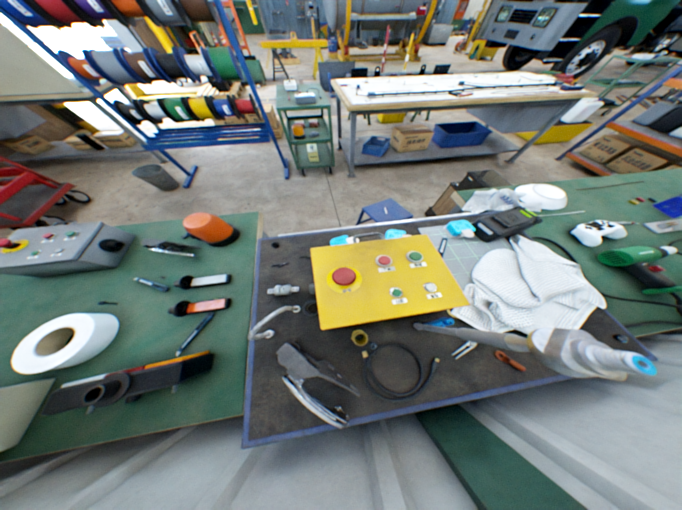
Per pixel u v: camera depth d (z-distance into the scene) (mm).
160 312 497
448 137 2115
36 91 1556
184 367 354
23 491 295
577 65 3982
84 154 2162
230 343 453
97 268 557
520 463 194
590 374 94
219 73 1300
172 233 661
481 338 169
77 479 303
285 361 256
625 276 563
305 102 1455
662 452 198
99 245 544
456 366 311
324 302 275
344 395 288
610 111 3235
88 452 381
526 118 1833
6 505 271
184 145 1646
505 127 1916
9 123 1877
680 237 654
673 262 592
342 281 264
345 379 289
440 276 301
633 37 3628
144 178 1804
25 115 1997
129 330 470
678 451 196
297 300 377
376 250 331
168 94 3854
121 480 281
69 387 332
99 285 543
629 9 3228
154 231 666
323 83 3870
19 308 503
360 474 229
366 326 348
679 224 681
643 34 3606
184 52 1242
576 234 638
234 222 693
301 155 2198
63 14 992
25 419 363
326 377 252
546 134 2517
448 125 2282
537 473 181
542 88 1673
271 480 241
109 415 375
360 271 306
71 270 544
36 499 273
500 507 158
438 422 279
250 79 1397
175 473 281
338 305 273
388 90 1631
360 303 274
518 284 367
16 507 264
